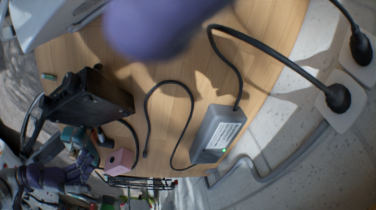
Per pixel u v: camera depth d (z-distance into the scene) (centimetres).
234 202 35.1
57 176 17.8
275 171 22.5
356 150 8.4
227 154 43.6
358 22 6.2
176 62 21.4
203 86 25.1
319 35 15.6
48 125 120.9
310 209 12.8
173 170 45.1
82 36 15.3
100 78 15.0
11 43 41.8
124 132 29.6
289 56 23.8
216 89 26.0
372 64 5.3
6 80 58.9
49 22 5.7
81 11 9.4
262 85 27.1
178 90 24.9
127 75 21.3
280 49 22.0
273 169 25.0
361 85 8.5
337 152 11.9
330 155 13.1
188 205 75.1
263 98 29.6
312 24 16.6
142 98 24.7
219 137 27.8
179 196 98.6
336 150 12.2
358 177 6.4
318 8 13.9
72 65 17.6
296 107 22.0
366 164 5.7
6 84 61.4
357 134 8.8
